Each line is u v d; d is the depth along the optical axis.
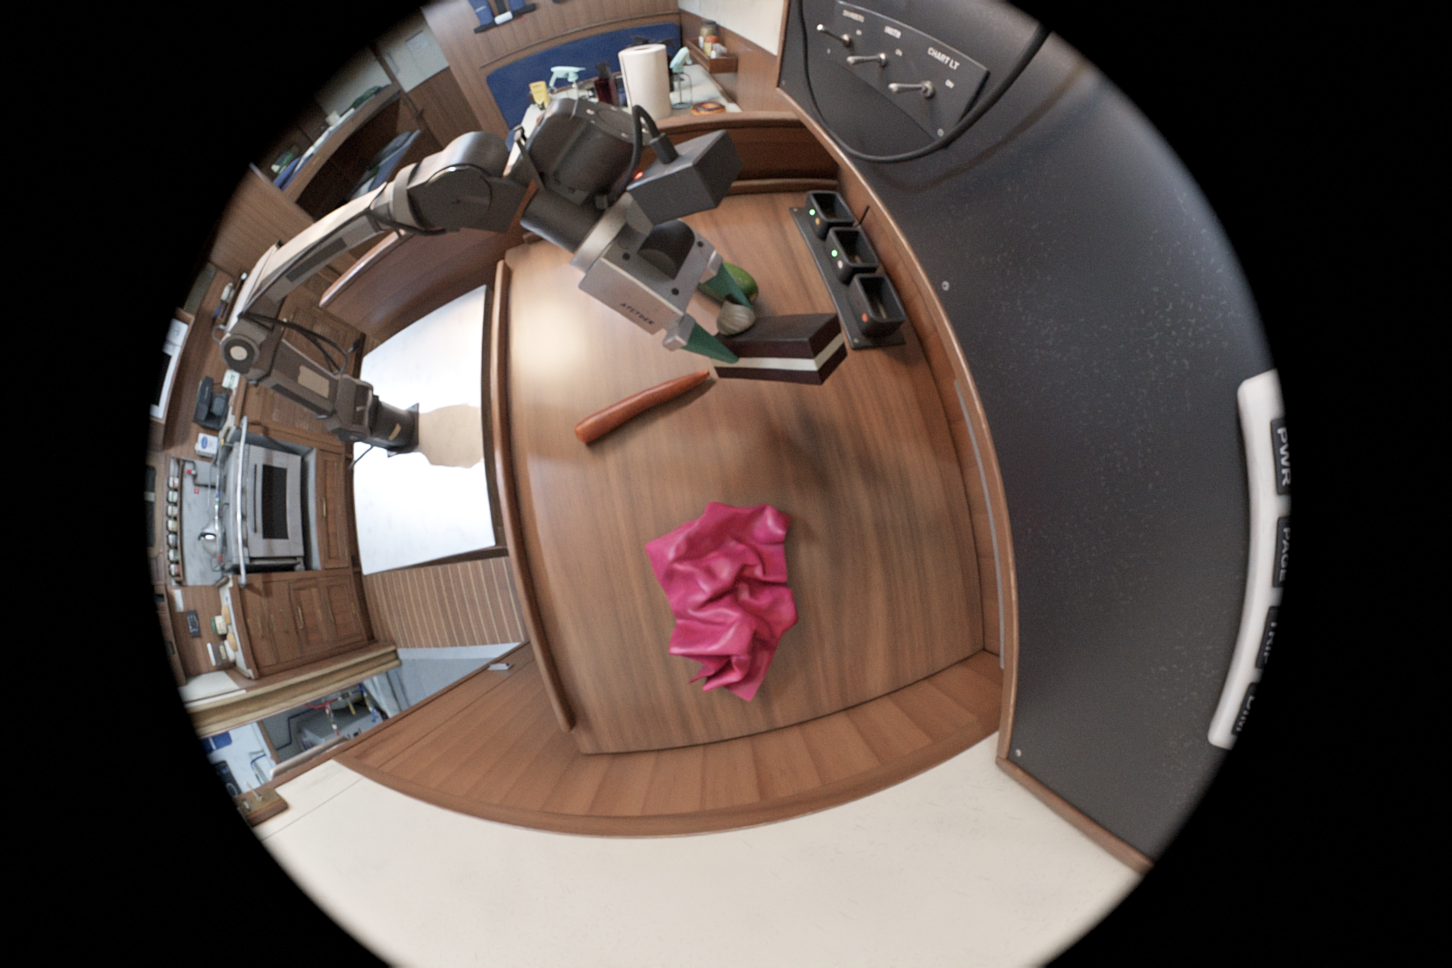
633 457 0.407
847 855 0.160
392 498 0.440
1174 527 0.058
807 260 0.432
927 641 0.390
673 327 0.254
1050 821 0.089
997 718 0.242
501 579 1.235
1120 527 0.095
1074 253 0.078
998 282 0.140
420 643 1.203
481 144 0.109
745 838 0.208
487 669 0.793
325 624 0.857
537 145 0.116
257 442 0.583
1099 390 0.096
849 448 0.409
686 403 0.412
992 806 0.142
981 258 0.144
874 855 0.151
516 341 0.420
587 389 0.414
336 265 0.872
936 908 0.075
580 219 0.180
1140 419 0.074
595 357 0.417
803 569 0.397
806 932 0.093
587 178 0.149
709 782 0.302
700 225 0.436
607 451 0.407
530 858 0.173
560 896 0.132
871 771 0.253
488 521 0.439
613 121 0.123
